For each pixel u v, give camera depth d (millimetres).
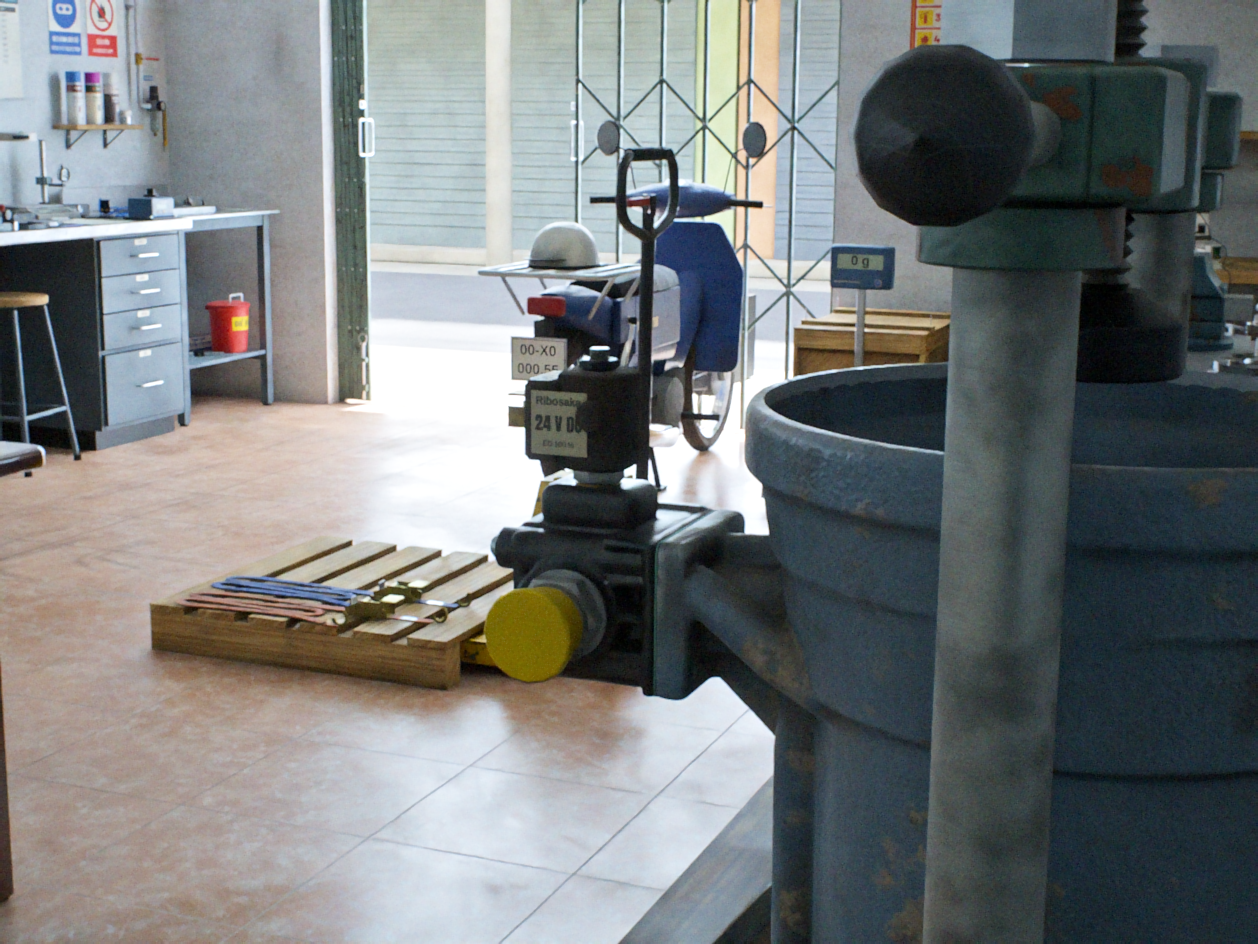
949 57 251
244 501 6051
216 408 7954
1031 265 334
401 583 4421
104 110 7659
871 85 257
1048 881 434
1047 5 330
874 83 256
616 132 6613
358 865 3126
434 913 2941
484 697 4036
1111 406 562
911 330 6426
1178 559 396
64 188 7490
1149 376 458
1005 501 351
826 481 431
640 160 4025
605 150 6641
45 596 4840
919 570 420
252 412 7857
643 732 3817
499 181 14608
